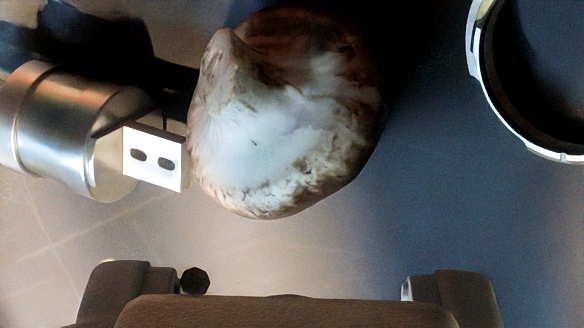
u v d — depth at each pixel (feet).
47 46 1.254
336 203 1.152
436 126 1.083
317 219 1.167
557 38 1.009
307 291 1.196
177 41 1.180
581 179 1.035
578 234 1.051
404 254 1.135
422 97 1.081
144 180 1.166
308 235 1.177
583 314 1.070
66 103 1.156
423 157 1.097
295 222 1.179
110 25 1.211
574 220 1.049
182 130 1.208
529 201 1.063
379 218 1.136
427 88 1.076
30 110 1.166
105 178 1.156
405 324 0.352
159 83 1.204
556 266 1.069
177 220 1.243
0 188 1.342
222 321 0.351
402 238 1.131
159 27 1.185
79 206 1.297
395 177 1.116
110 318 0.550
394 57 1.082
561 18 1.003
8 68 1.287
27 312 1.378
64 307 1.349
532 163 1.052
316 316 0.355
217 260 1.234
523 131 1.023
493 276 1.100
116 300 0.565
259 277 1.217
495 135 1.060
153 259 1.272
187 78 1.187
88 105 1.143
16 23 1.264
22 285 1.369
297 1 1.109
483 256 1.099
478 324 0.556
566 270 1.066
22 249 1.353
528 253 1.078
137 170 1.166
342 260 1.167
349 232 1.155
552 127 1.034
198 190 1.220
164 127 1.216
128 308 0.362
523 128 1.027
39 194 1.318
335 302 0.364
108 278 0.586
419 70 1.075
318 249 1.176
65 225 1.313
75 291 1.335
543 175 1.050
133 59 1.210
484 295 0.583
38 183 1.314
